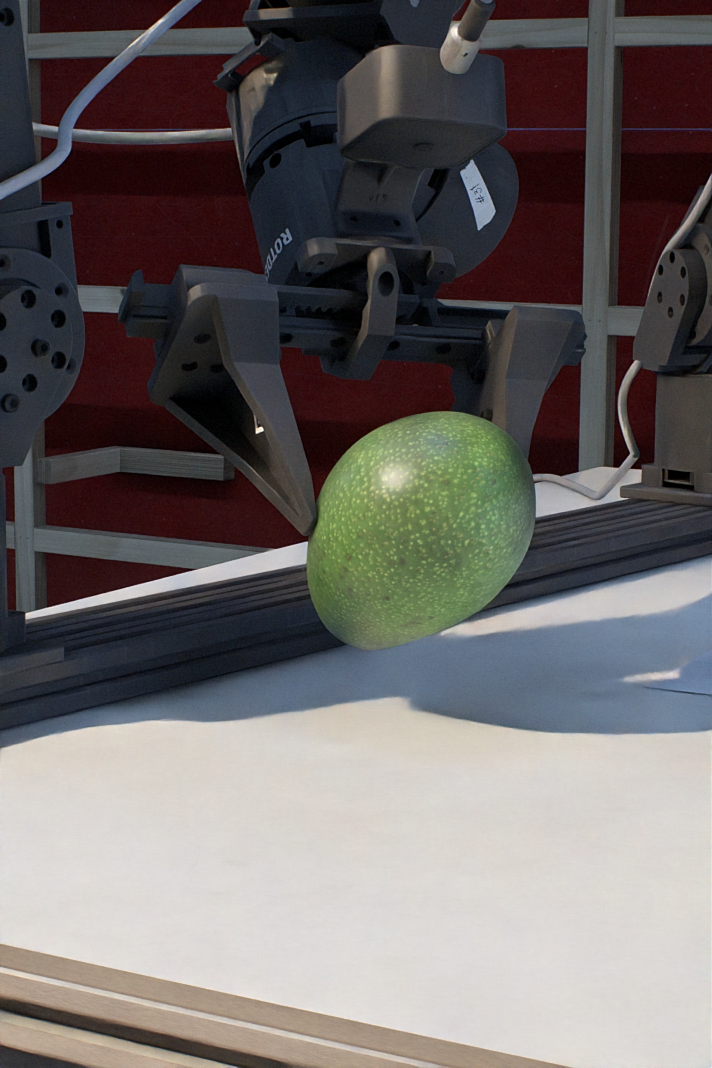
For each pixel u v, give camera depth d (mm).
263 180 834
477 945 562
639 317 2930
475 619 968
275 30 890
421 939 566
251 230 3444
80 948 558
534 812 679
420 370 3333
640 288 3144
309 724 784
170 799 690
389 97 749
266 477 778
